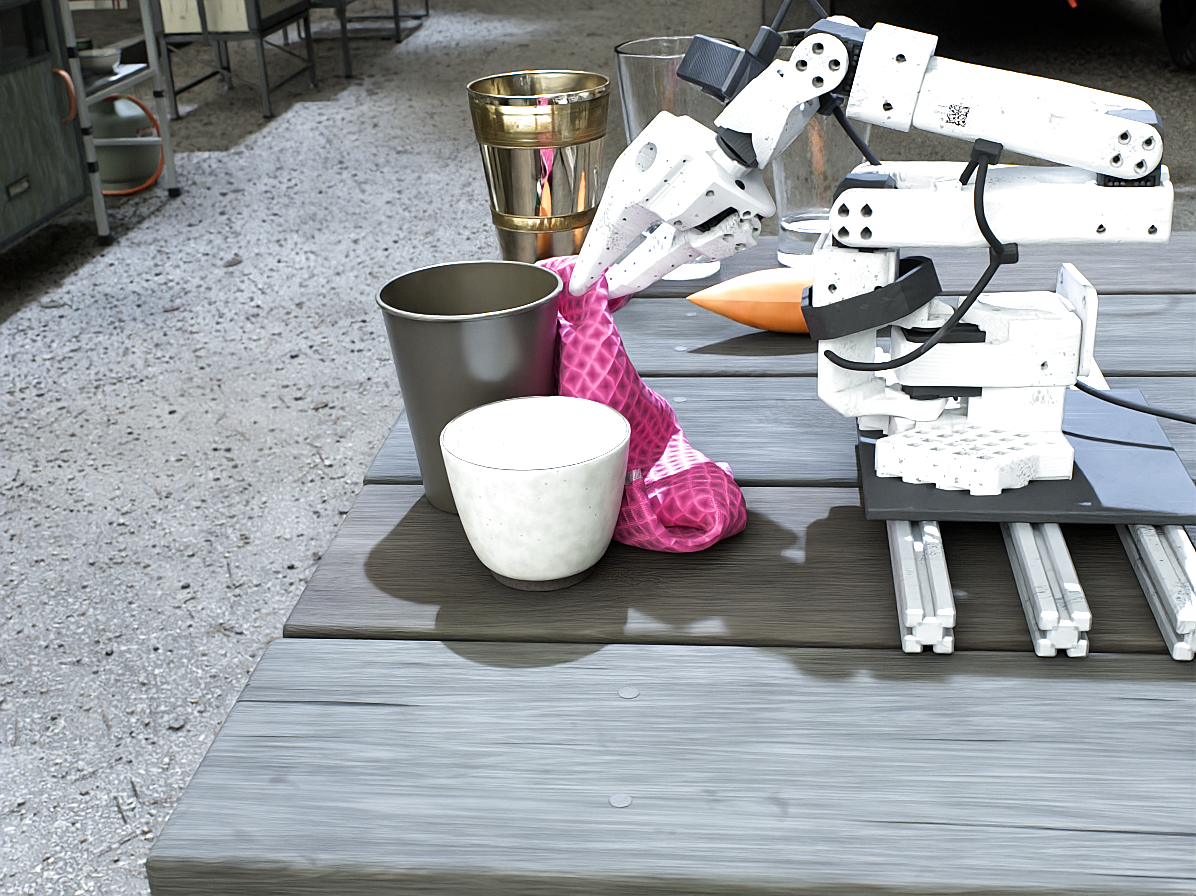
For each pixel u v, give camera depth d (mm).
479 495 630
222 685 1996
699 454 743
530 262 946
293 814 520
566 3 8407
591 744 551
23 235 3620
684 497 683
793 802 515
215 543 2384
